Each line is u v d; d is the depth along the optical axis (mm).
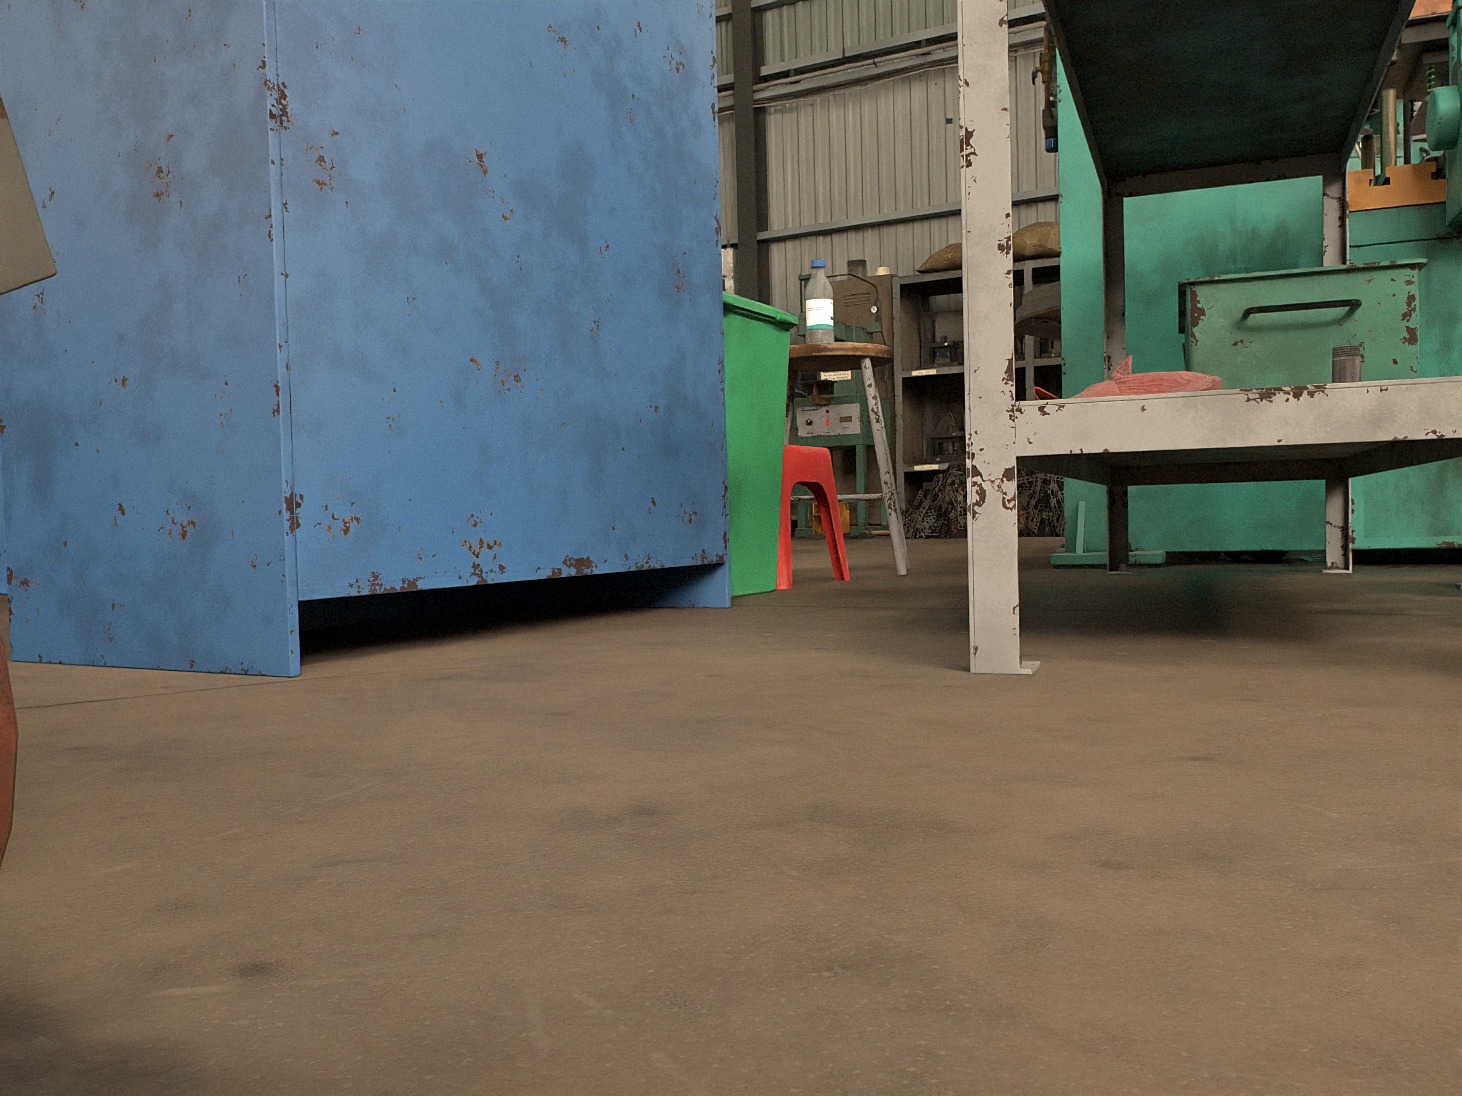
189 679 1083
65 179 1198
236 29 1071
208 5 1087
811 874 444
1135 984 334
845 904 409
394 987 346
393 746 726
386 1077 289
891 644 1221
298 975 357
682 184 1662
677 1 1654
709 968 354
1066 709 796
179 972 362
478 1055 300
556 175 1415
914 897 415
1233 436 912
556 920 400
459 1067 294
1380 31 1686
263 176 1063
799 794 573
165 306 1134
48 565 1240
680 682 978
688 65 1678
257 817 555
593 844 494
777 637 1322
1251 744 664
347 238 1135
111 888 450
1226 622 1358
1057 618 1464
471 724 799
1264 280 1342
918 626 1408
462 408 1272
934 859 459
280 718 845
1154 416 931
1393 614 1402
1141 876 431
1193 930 375
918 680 953
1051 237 7263
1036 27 7800
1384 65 1722
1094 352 2743
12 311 1251
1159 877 430
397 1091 282
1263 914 388
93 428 1194
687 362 1671
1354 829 486
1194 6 1585
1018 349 7693
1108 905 401
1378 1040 295
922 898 413
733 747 694
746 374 1988
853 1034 306
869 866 452
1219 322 1360
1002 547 972
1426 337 2399
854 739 709
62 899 438
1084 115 1951
